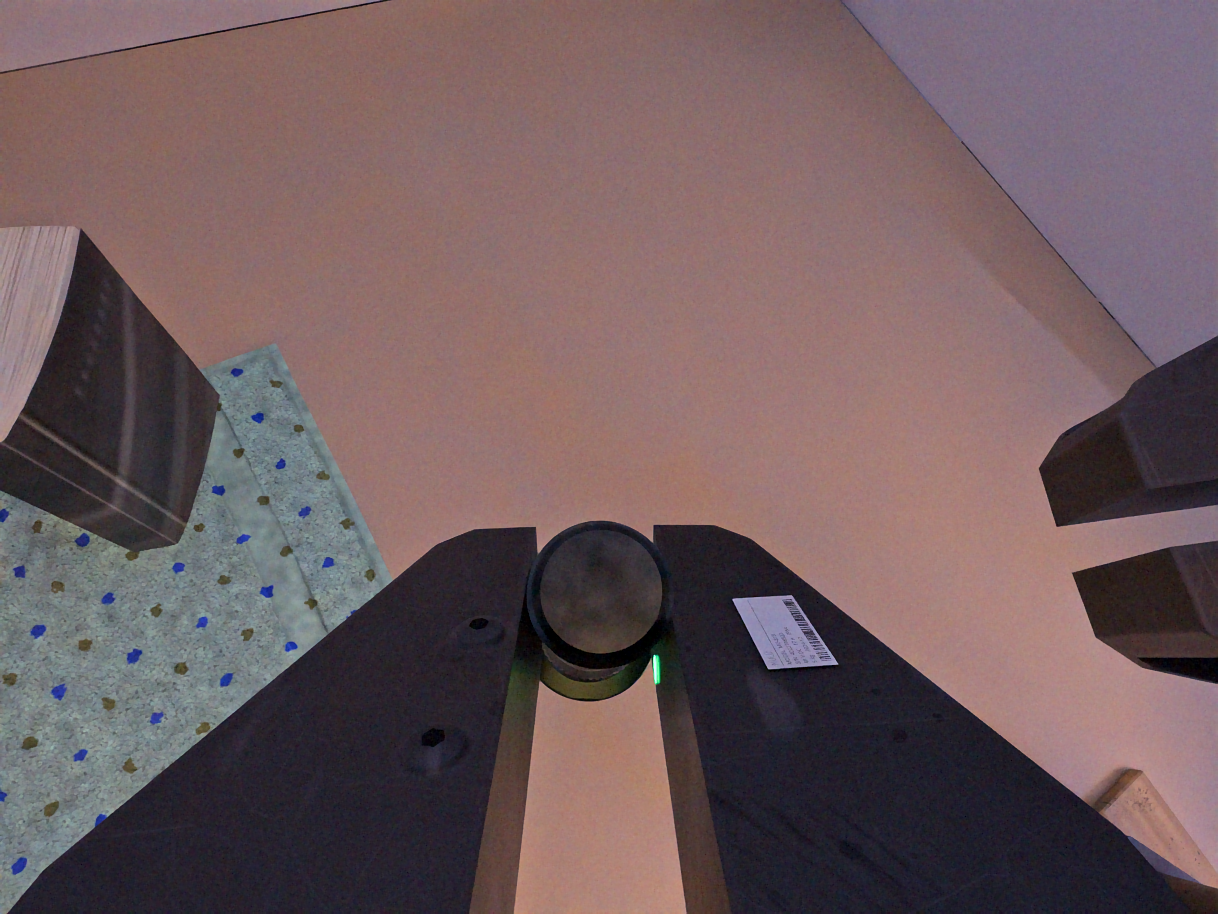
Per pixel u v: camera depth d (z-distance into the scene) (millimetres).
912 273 637
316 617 420
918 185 685
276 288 503
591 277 563
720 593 86
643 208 602
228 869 50
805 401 559
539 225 572
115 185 508
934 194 685
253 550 428
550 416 508
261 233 517
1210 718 523
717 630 79
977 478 564
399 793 56
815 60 727
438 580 89
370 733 63
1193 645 79
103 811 364
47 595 393
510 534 102
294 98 571
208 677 397
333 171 552
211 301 489
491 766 59
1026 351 629
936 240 660
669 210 607
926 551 528
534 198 582
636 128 637
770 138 668
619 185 606
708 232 606
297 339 491
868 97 721
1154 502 91
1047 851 52
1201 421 81
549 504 482
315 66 589
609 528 79
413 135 582
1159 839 466
